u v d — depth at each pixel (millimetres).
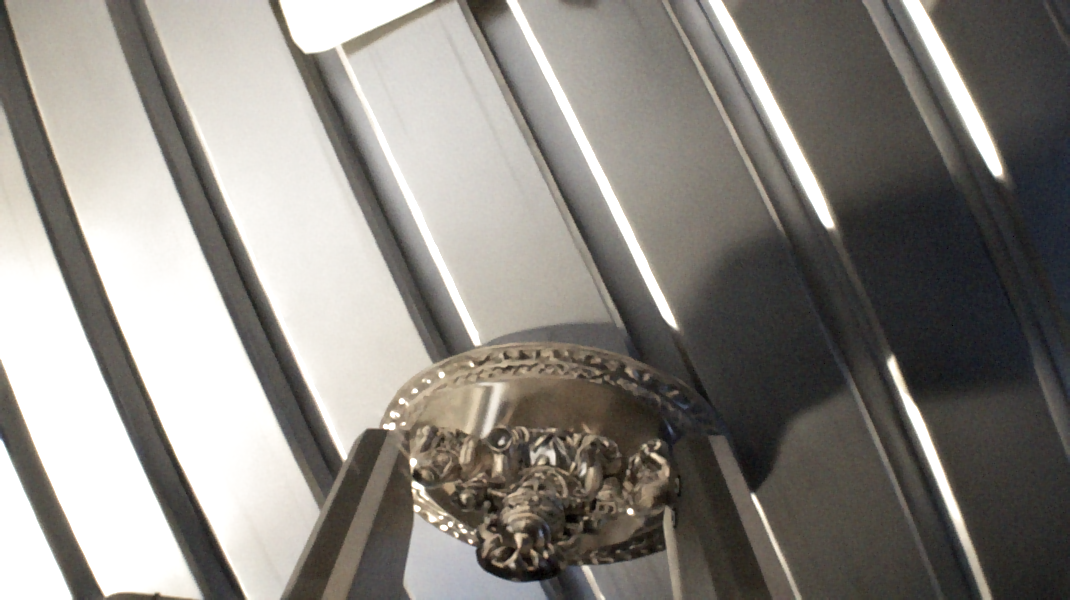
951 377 162
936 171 161
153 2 182
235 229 193
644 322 182
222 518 183
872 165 163
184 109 194
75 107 186
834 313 176
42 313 188
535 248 172
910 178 162
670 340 181
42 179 192
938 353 162
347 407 178
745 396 168
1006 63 159
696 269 168
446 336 187
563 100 171
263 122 179
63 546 194
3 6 201
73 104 186
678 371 181
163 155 183
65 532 197
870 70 162
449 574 177
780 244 166
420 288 188
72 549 197
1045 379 170
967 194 172
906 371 163
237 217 181
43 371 189
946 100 167
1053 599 160
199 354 183
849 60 163
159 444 194
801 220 177
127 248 184
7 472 191
